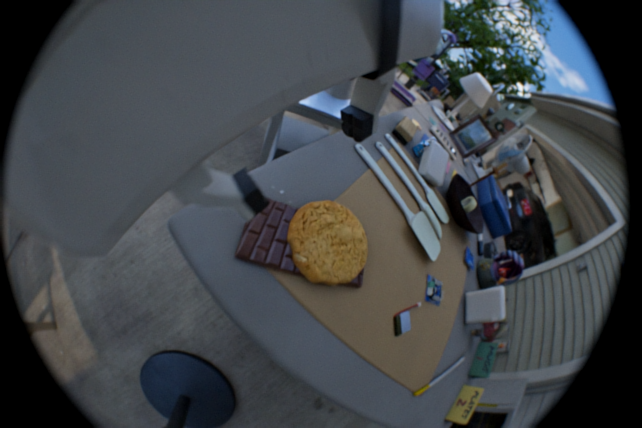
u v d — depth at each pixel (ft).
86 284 1.211
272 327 0.504
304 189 0.782
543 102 5.665
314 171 0.847
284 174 0.772
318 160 0.888
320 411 1.898
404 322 0.680
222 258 0.536
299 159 0.841
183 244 0.498
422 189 1.217
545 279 2.417
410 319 0.719
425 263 0.916
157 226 2.280
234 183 0.259
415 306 0.755
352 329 0.599
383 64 0.185
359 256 0.683
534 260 7.611
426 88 13.086
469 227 1.108
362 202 0.890
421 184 1.213
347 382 0.488
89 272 1.329
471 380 0.676
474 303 0.871
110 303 1.379
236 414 1.433
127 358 1.112
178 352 1.578
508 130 11.969
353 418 1.939
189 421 0.933
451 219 1.268
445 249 1.062
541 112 6.837
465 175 1.996
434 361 0.656
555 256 6.053
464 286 1.021
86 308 1.035
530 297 2.635
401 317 0.685
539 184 10.139
